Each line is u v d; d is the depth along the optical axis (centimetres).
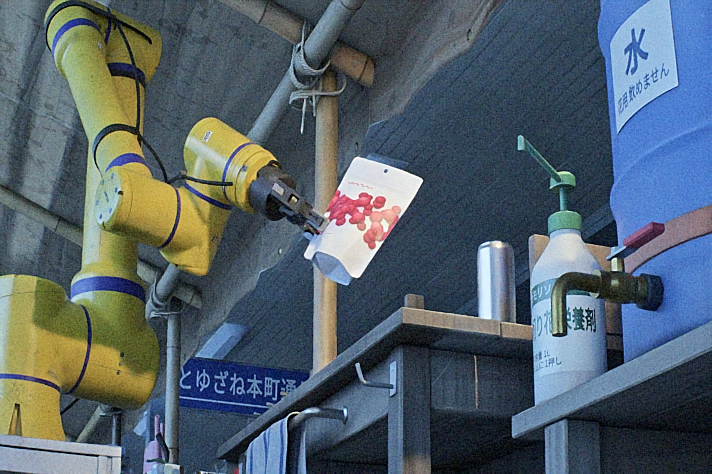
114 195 189.6
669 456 132.5
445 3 227.6
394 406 147.2
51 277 451.1
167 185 197.5
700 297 107.8
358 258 180.8
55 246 425.5
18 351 200.2
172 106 306.8
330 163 260.6
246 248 361.1
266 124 284.8
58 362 206.0
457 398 149.5
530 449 208.8
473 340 146.8
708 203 109.2
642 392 116.1
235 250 372.6
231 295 376.1
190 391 927.1
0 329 201.6
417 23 240.5
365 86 268.6
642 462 130.8
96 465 187.7
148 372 219.2
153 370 220.0
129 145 201.1
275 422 192.8
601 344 133.1
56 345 205.3
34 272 453.1
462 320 143.9
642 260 116.2
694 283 108.7
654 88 117.6
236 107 298.4
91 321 212.6
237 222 354.9
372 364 157.8
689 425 131.4
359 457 220.5
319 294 251.6
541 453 204.7
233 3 256.7
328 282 252.2
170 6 270.8
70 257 428.4
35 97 321.5
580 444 125.9
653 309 113.0
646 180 117.3
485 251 165.1
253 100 293.6
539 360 134.0
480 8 213.0
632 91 121.5
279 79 282.4
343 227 182.4
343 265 180.1
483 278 164.3
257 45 274.0
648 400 119.4
